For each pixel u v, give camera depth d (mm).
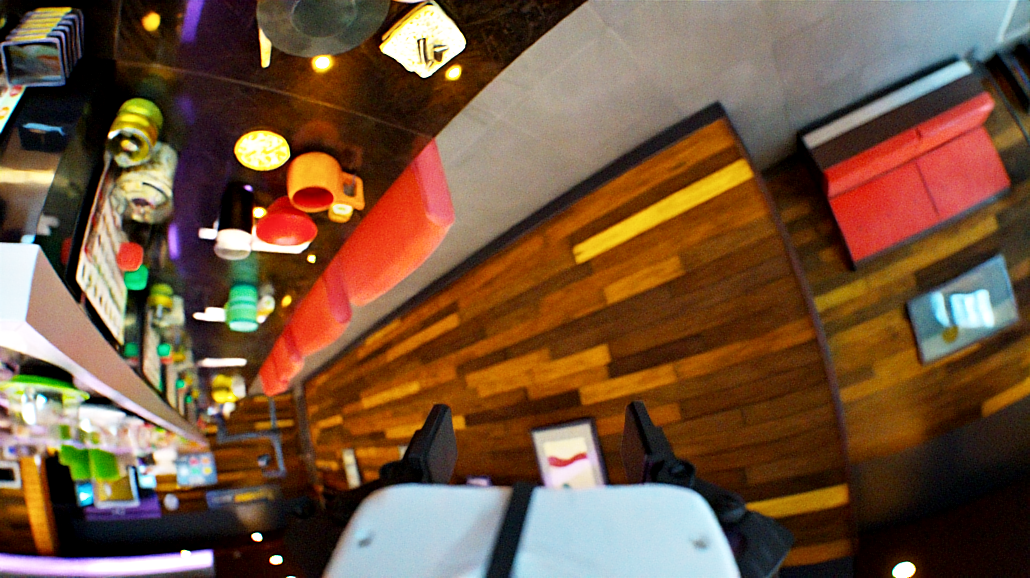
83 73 158
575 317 2159
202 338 1082
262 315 956
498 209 2254
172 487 4427
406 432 3434
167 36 211
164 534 3889
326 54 343
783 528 85
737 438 1491
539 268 2364
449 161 1687
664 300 1793
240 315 786
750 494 1406
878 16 858
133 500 3702
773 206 1409
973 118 930
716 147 1596
